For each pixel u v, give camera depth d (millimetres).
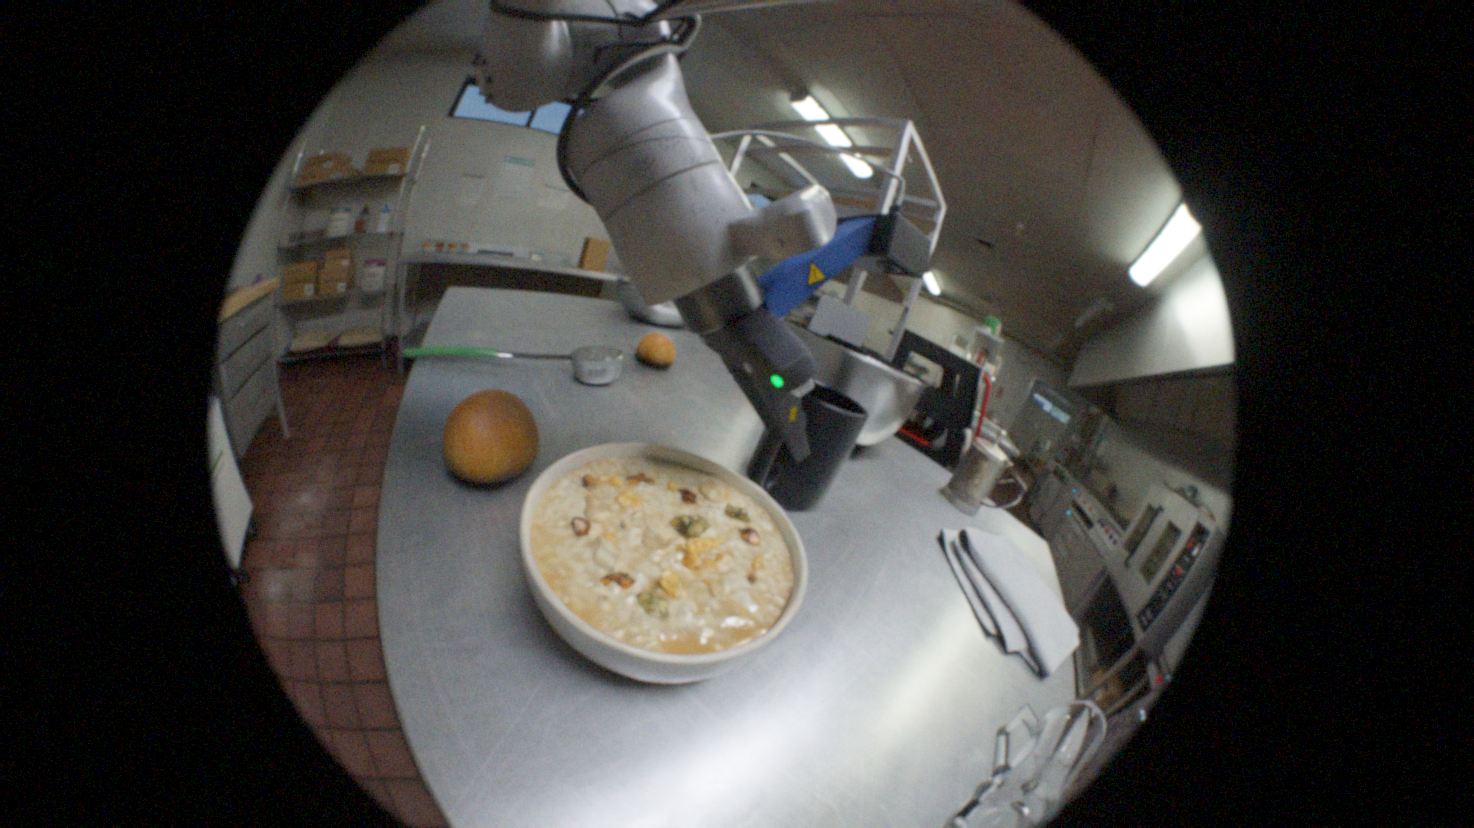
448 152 1259
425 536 120
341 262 907
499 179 1728
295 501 440
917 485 417
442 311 444
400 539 108
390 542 102
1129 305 1108
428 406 213
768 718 106
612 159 101
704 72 1463
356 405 1102
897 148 561
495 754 51
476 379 285
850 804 61
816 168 2809
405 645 67
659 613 100
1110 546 1003
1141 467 1398
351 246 1037
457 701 62
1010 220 1717
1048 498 2744
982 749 75
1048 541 2208
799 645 150
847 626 169
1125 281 955
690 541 134
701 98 1889
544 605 86
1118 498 1731
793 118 1909
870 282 955
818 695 121
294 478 492
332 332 1150
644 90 85
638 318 821
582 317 682
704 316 160
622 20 55
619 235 129
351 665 258
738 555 141
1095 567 1074
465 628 93
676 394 430
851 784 72
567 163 111
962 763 70
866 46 759
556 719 78
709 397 460
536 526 115
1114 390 2247
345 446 855
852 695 122
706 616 106
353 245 1050
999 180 1330
